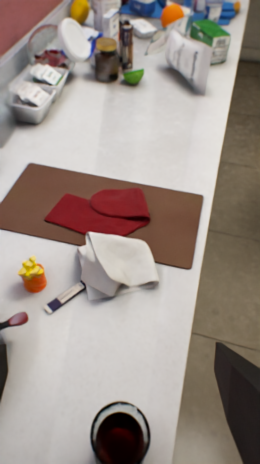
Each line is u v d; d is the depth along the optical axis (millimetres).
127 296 620
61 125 961
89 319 590
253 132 2582
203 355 1499
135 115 1003
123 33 1081
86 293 622
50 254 676
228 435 1316
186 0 1584
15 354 551
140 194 761
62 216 731
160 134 946
